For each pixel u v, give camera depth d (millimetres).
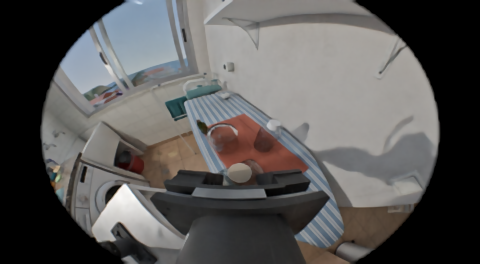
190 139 1400
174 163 1115
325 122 243
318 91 217
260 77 382
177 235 125
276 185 54
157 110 917
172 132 1270
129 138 934
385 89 76
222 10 102
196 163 1133
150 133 1080
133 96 642
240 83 545
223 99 570
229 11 109
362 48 66
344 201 224
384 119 98
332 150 251
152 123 997
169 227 143
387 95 77
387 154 101
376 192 116
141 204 169
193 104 541
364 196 151
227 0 66
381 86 80
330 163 270
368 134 141
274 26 168
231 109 492
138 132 963
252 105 563
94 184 257
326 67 159
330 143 251
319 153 304
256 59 332
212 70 827
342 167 228
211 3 209
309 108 271
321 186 222
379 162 120
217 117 448
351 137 184
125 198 166
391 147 92
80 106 338
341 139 213
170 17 281
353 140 181
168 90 820
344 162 219
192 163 1131
